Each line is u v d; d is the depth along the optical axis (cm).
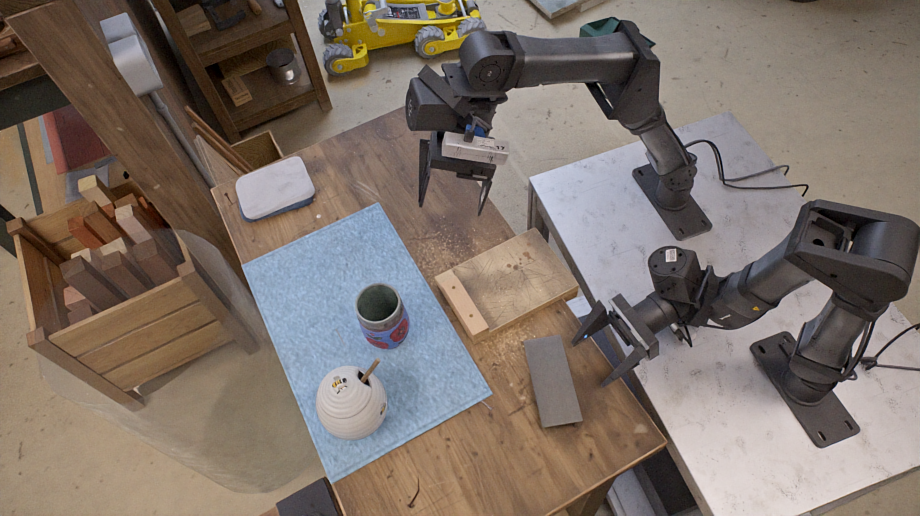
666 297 99.8
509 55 83.4
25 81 159.7
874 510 167.4
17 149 259.6
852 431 101.0
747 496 97.9
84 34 104.5
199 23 219.4
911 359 107.5
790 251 77.1
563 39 88.3
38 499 184.2
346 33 261.2
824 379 96.1
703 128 137.5
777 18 269.3
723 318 98.2
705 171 131.3
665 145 107.9
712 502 97.8
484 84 86.1
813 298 114.6
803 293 115.3
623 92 93.6
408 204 131.0
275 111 247.3
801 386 100.7
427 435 105.3
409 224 128.3
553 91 256.2
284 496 179.5
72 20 102.1
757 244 121.3
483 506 98.8
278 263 124.9
